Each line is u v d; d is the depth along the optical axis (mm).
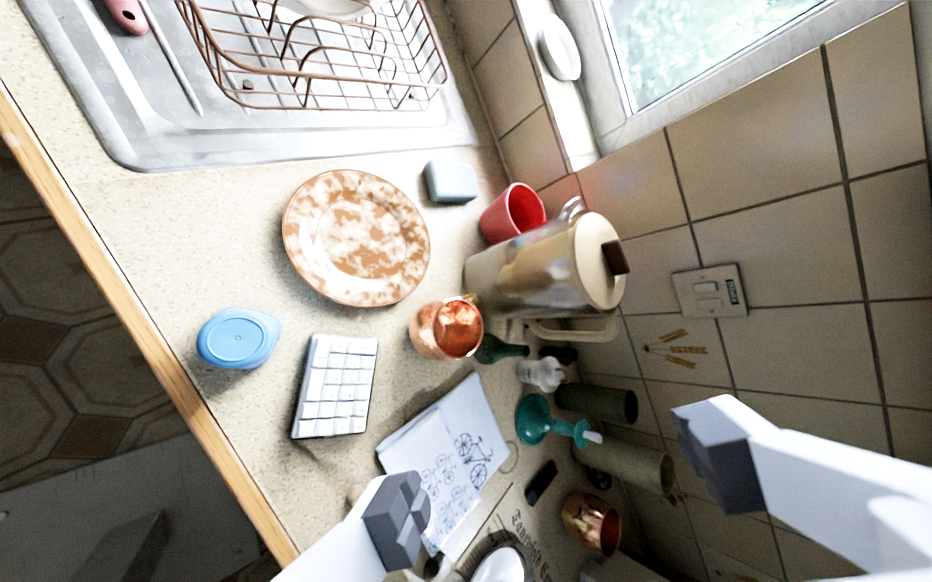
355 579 71
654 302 523
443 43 563
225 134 327
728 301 435
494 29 528
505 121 588
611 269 366
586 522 552
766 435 57
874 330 351
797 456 51
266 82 365
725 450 60
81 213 257
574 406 600
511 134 590
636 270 523
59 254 774
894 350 346
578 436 488
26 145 242
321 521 341
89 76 268
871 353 360
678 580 771
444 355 371
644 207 473
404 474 87
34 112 247
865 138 302
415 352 444
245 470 304
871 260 331
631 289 543
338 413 341
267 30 359
